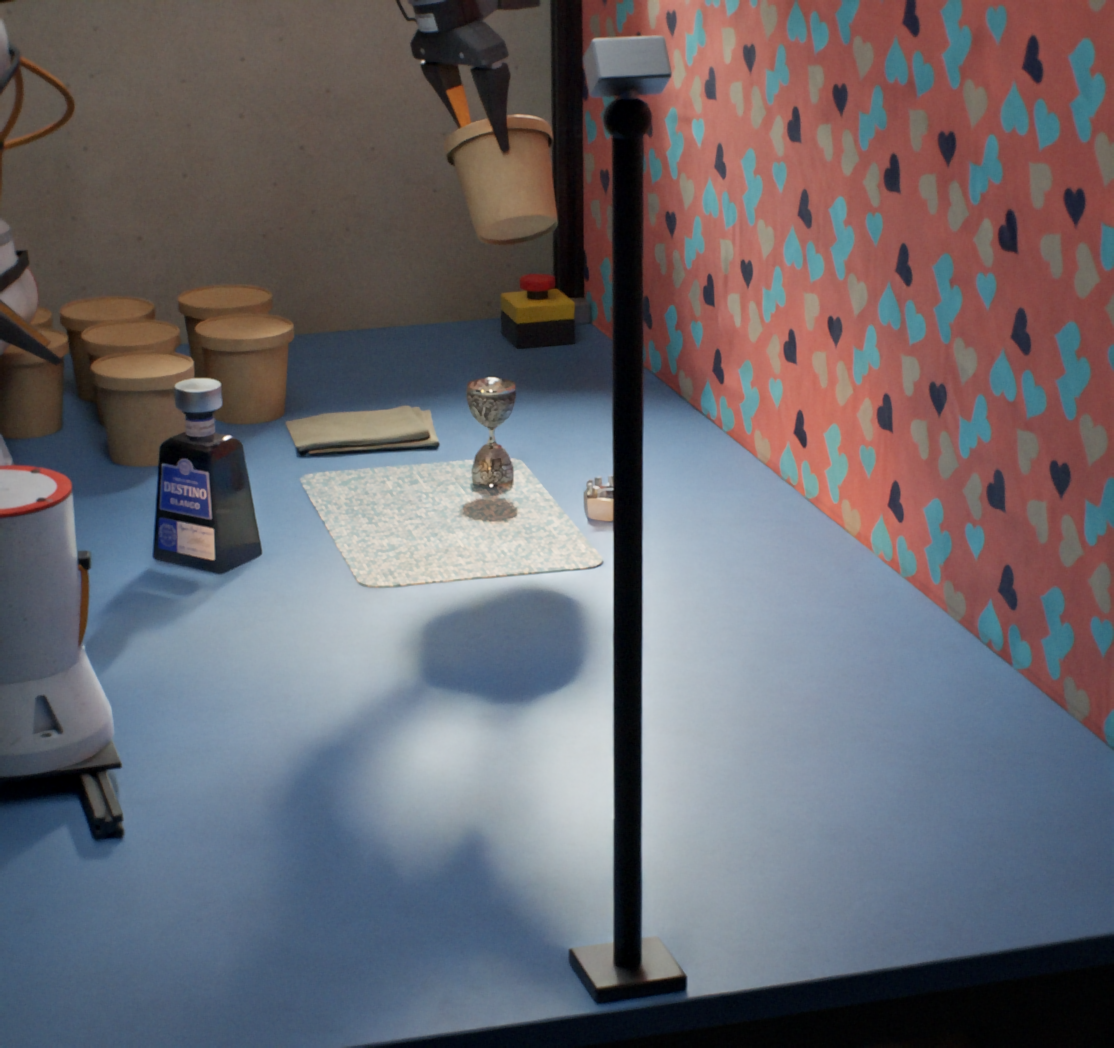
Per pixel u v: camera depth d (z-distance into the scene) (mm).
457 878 1941
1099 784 2076
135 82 3189
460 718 2209
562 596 2464
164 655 2339
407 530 2629
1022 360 2216
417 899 1911
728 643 2355
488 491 2736
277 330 2949
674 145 2969
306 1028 1742
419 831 2013
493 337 3278
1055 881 1925
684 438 2899
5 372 2886
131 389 2781
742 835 2002
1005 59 2178
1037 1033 2902
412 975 1807
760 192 2738
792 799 2059
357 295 3360
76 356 3028
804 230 2637
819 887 1922
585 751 2146
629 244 1617
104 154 3208
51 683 2053
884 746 2148
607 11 3136
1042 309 2170
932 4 2297
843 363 2583
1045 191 2140
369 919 1883
